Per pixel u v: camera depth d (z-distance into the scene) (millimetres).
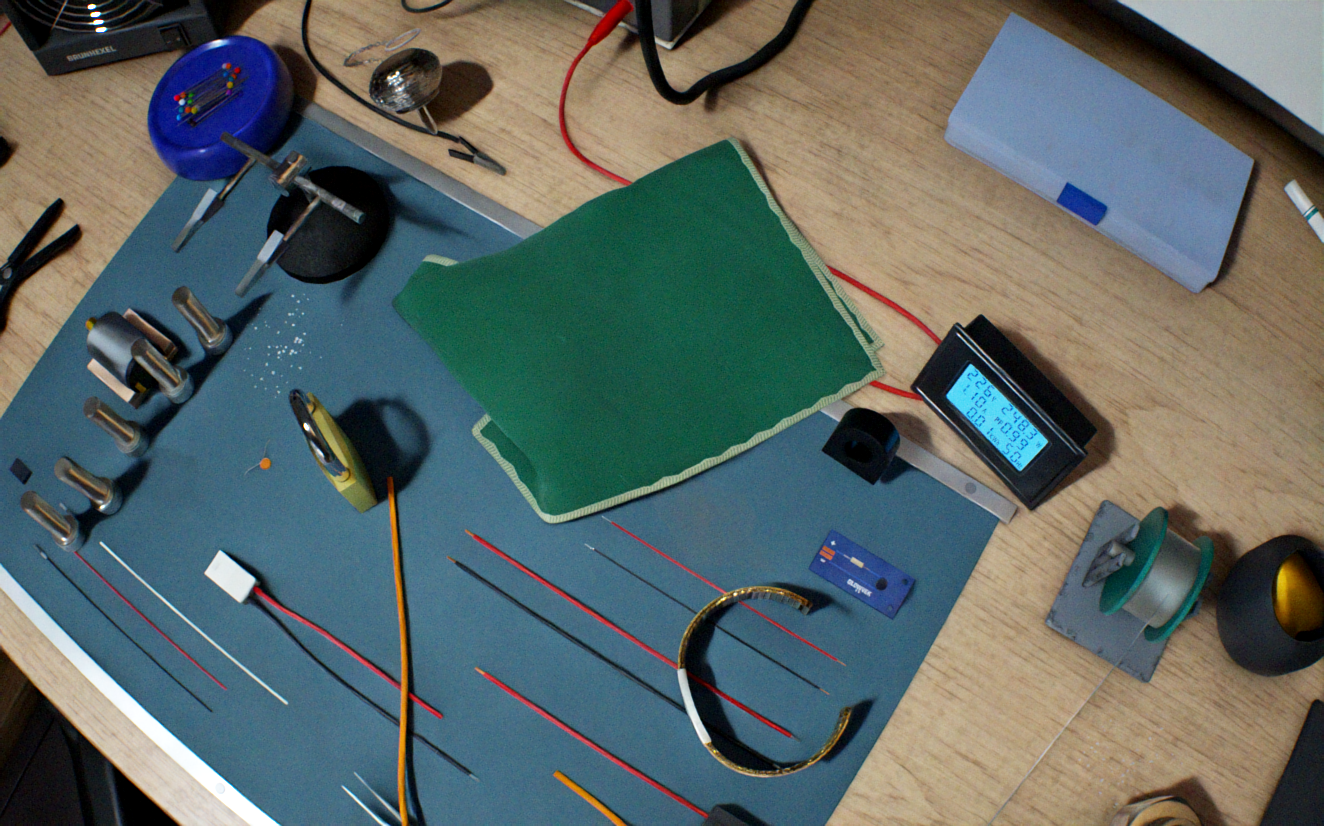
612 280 537
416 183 565
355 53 594
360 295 542
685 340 529
